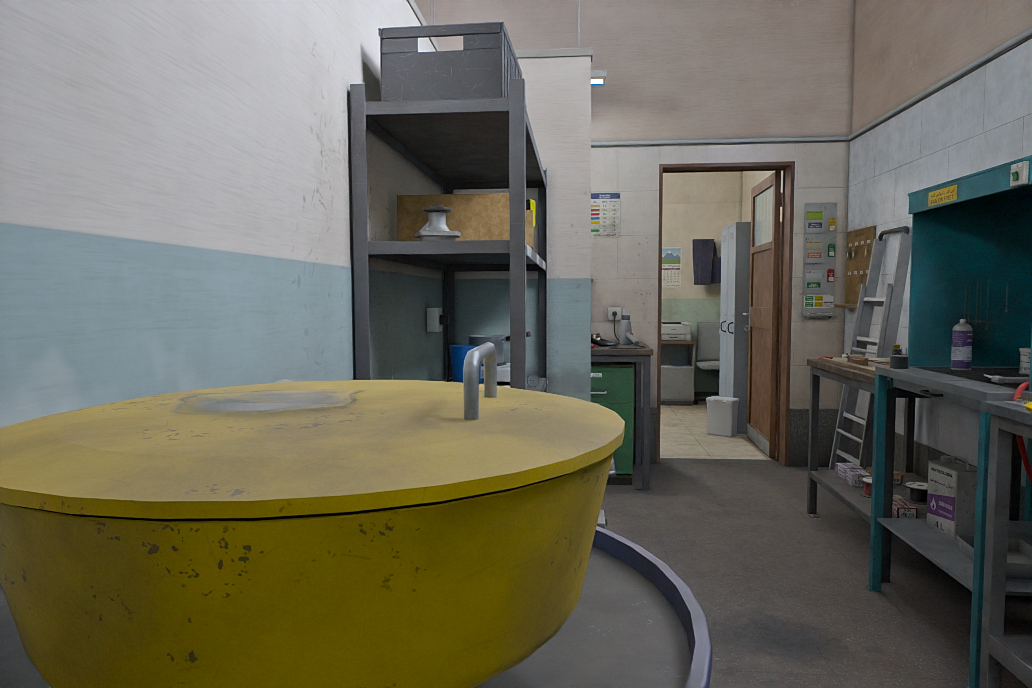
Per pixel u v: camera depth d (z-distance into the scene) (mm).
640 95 4958
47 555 271
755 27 4861
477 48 1730
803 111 4871
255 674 269
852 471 3636
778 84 4873
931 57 3748
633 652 472
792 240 4925
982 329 2818
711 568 3153
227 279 1104
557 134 2821
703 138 4941
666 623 513
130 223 868
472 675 305
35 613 290
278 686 272
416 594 278
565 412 394
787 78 4865
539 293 2850
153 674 272
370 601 271
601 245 5042
